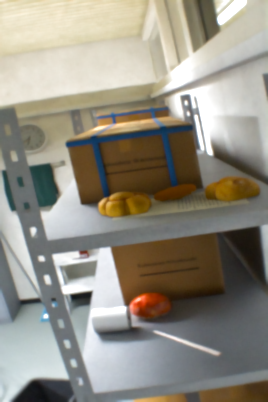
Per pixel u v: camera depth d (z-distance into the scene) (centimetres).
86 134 125.1
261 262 138.7
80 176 110.8
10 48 380.6
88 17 304.7
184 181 111.0
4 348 376.6
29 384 235.2
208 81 159.6
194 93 196.2
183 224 83.6
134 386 92.2
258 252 140.2
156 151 109.4
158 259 130.6
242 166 138.3
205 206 92.8
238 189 93.7
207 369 94.9
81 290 428.5
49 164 433.0
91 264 464.6
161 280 132.1
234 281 141.4
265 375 91.4
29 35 338.1
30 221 82.4
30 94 426.6
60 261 446.9
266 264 132.7
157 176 110.7
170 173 110.3
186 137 108.6
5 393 305.4
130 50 420.3
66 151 439.4
